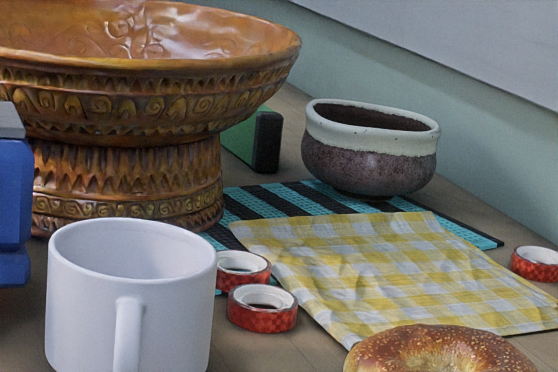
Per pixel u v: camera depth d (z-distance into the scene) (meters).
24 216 0.529
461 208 0.865
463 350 0.519
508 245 0.781
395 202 0.849
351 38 1.167
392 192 0.816
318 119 0.825
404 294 0.645
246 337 0.568
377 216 0.769
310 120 0.836
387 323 0.597
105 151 0.666
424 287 0.661
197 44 0.855
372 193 0.816
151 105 0.620
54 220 0.665
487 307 0.639
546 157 0.817
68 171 0.663
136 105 0.617
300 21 1.308
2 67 0.604
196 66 0.618
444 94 0.972
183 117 0.641
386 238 0.740
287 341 0.569
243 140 0.923
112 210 0.667
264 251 0.676
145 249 0.532
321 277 0.654
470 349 0.517
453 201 0.884
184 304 0.463
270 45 0.798
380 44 1.100
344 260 0.685
